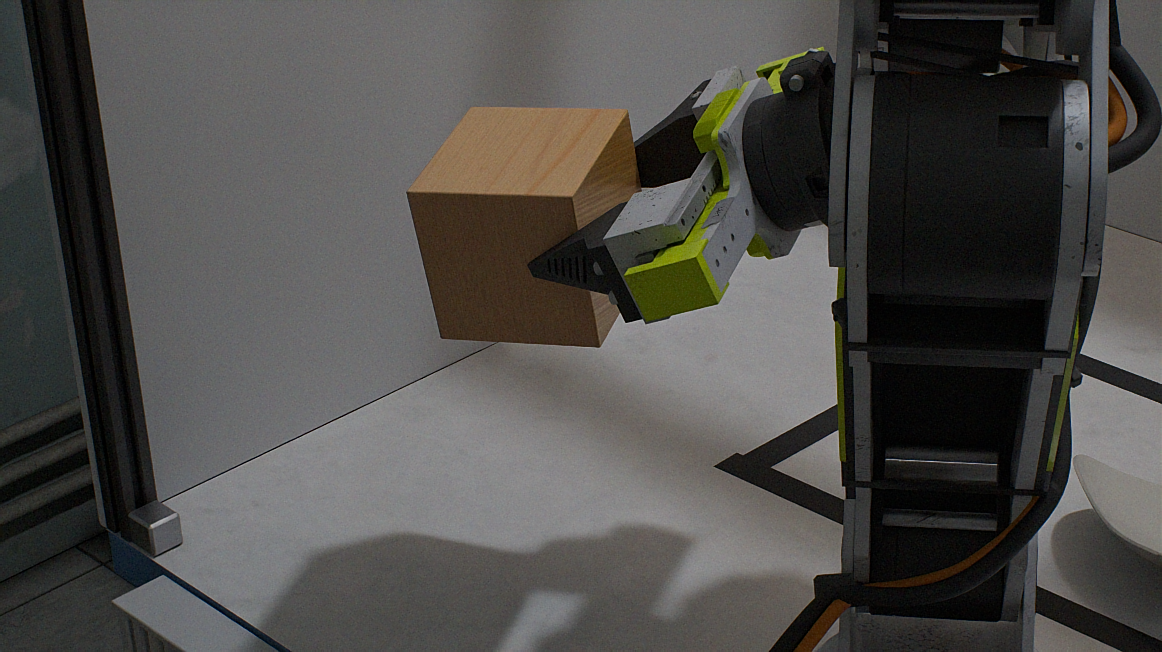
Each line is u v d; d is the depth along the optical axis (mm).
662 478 1096
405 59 1115
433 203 908
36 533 2697
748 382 1181
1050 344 576
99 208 986
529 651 969
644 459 1113
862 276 552
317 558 1042
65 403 2642
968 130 536
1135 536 1008
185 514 1081
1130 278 1276
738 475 1095
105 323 1007
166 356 1064
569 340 926
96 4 973
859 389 655
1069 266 538
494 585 1016
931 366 708
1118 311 1240
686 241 833
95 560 2720
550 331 926
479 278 922
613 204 929
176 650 989
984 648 812
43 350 2619
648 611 994
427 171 921
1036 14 622
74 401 2647
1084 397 1154
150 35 999
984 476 779
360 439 1140
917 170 535
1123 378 1170
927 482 778
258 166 1068
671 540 1045
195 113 1031
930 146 535
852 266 548
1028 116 536
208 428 1098
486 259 915
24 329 2590
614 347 1222
